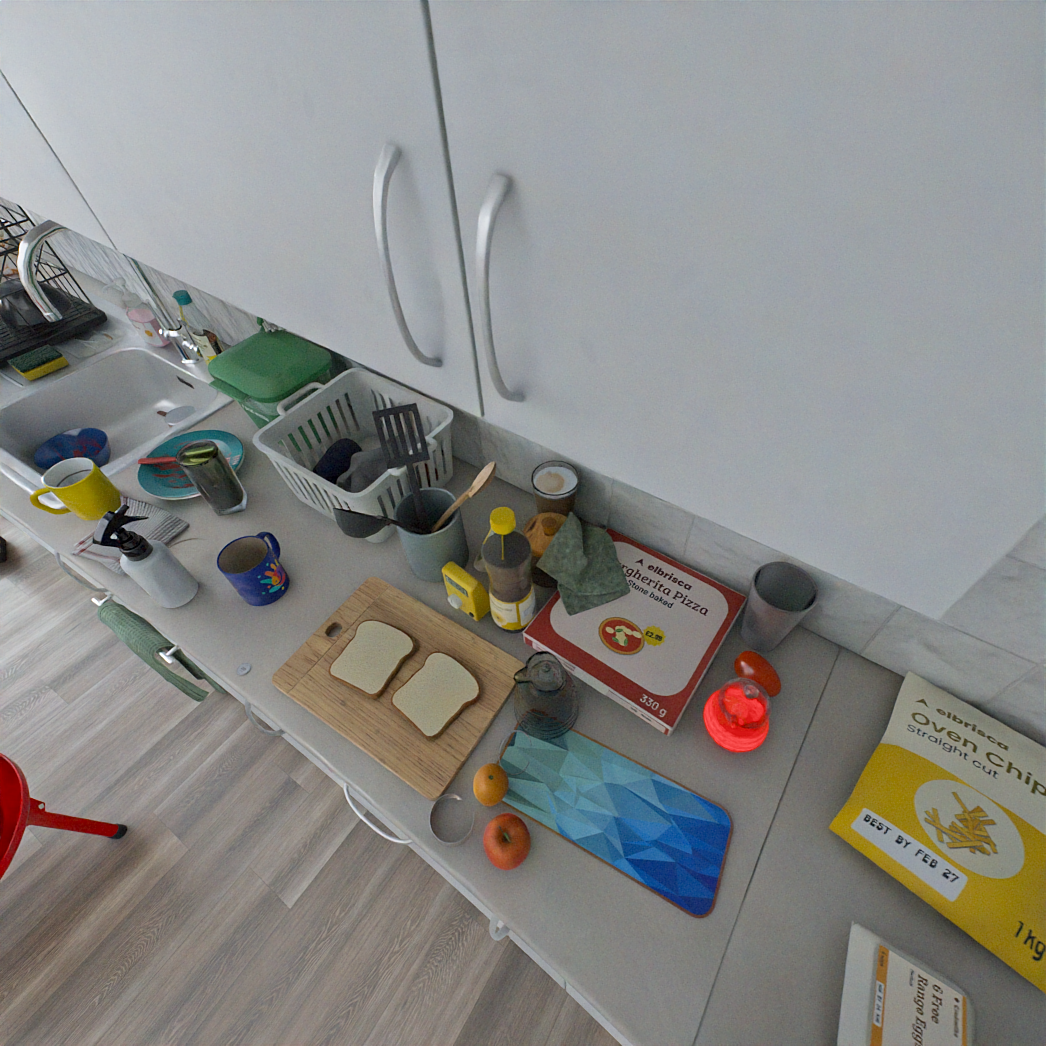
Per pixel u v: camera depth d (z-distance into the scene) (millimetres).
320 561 1111
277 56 432
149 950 1530
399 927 1520
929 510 365
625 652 932
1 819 1433
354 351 628
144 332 1539
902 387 326
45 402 1487
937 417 327
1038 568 691
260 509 1201
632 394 439
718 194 316
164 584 1012
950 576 388
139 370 1611
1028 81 235
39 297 1237
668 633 950
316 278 581
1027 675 797
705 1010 695
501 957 1474
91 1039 1442
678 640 942
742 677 902
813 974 712
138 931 1555
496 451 1166
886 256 292
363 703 915
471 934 1504
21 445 1482
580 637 951
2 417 1437
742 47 273
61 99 637
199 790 1750
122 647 2057
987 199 260
